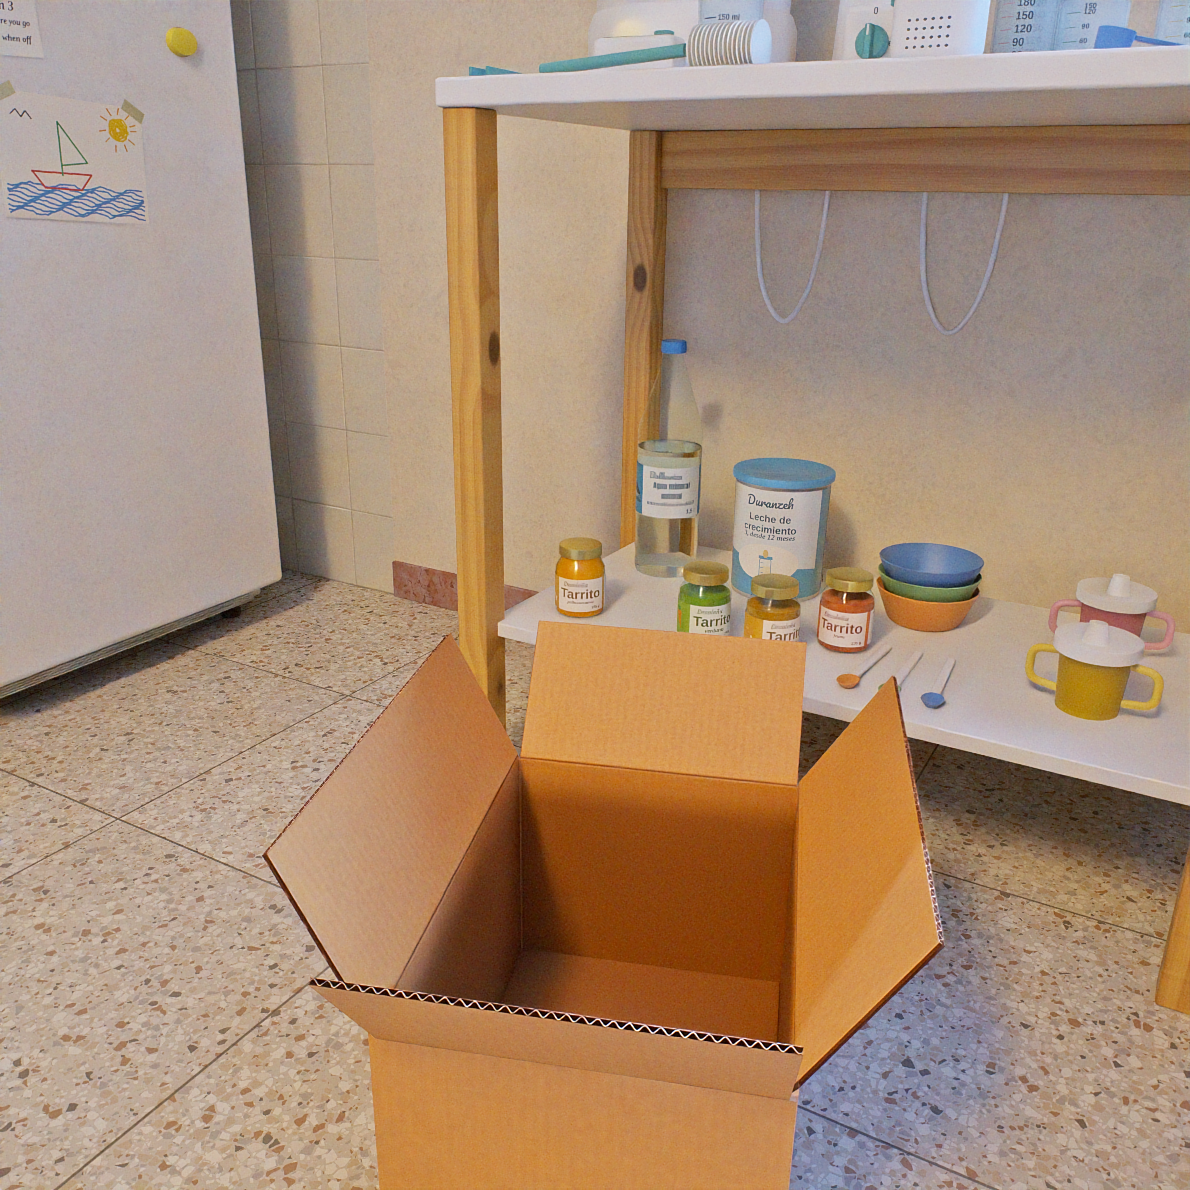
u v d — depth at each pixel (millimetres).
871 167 1333
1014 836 1293
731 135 1407
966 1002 1024
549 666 1019
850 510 1541
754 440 1582
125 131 1463
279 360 2004
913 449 1471
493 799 921
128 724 1524
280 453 2074
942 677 1176
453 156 1132
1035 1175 843
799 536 1369
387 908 726
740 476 1375
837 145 1345
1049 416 1373
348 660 1745
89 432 1501
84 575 1536
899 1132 879
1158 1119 896
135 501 1587
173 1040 961
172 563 1666
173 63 1509
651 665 1006
